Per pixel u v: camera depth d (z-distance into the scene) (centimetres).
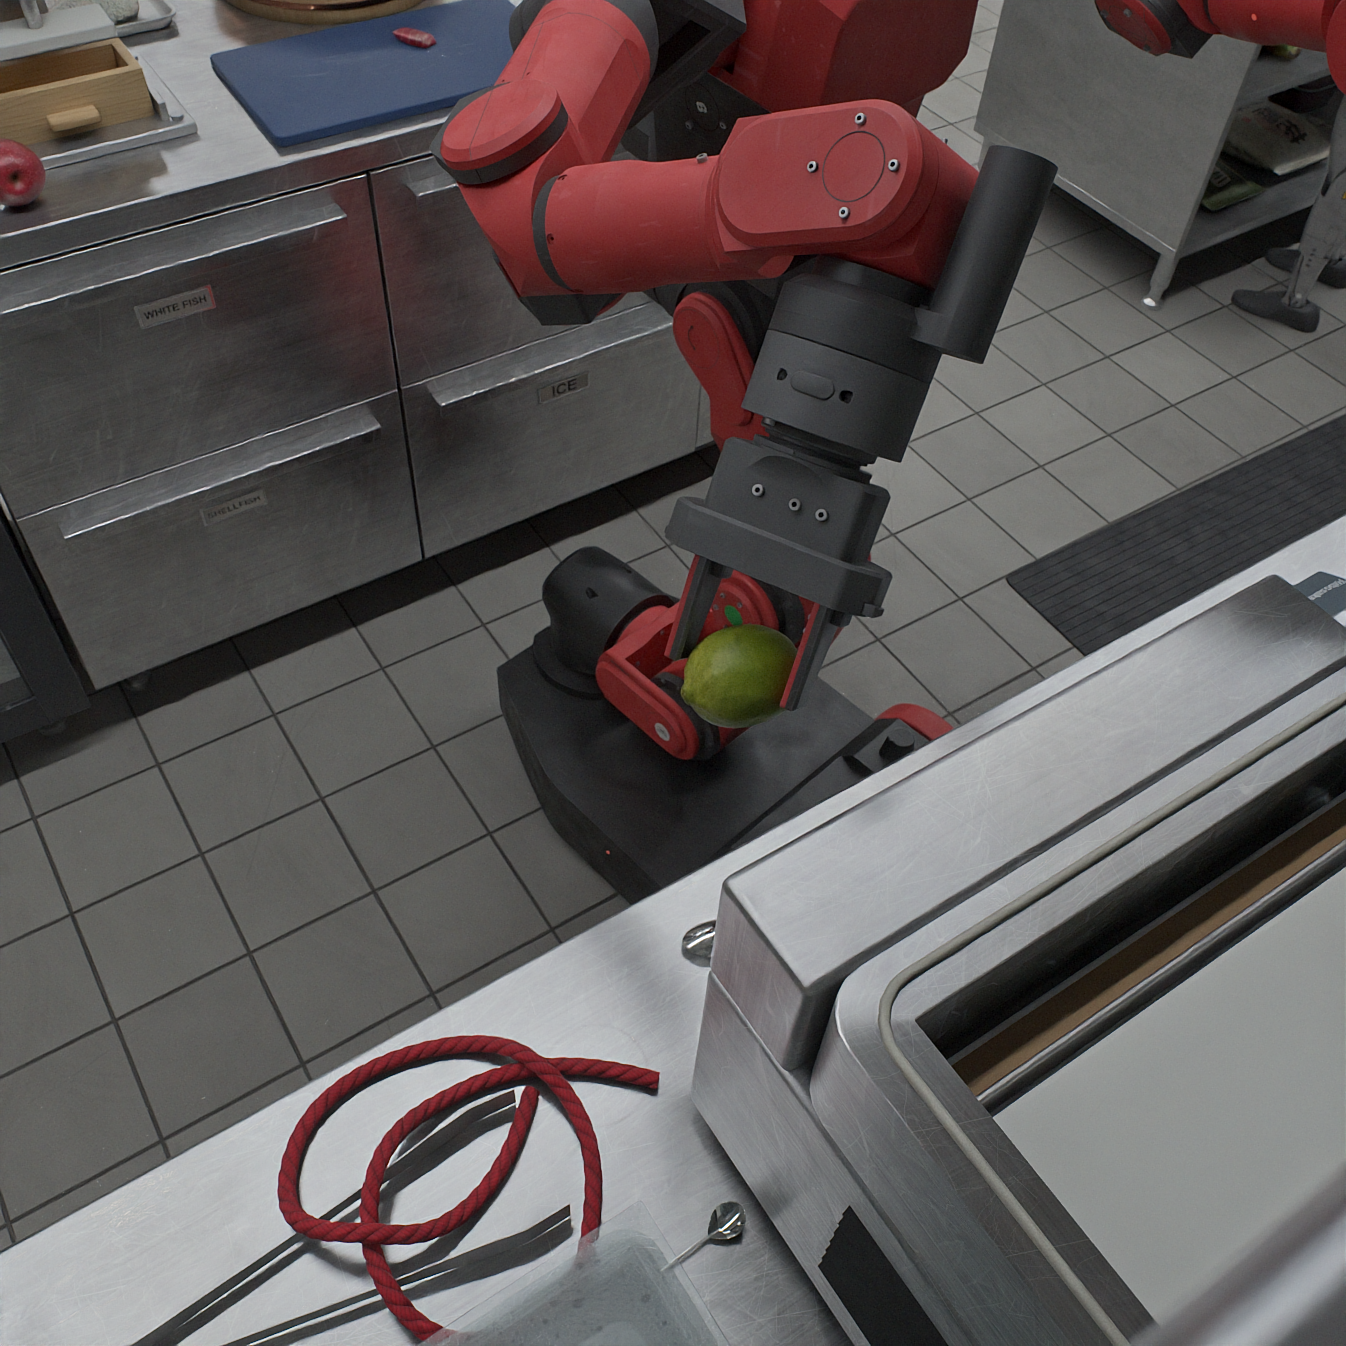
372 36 181.9
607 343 210.7
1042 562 249.0
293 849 201.6
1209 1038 64.7
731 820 188.1
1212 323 303.6
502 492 224.5
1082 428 276.5
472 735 217.3
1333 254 288.2
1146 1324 51.3
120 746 212.8
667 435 238.7
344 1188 82.3
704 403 239.4
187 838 202.1
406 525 216.9
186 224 160.3
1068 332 298.8
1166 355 294.7
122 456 177.5
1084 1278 52.3
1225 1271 6.9
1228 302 309.4
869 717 201.5
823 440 63.8
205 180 158.6
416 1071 87.4
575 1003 91.1
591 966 93.0
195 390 176.9
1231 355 295.7
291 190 165.2
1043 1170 60.1
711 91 108.5
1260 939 68.4
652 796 190.3
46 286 155.2
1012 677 230.5
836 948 61.4
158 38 182.1
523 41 86.6
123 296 158.5
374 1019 184.2
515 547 246.3
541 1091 86.9
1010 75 310.8
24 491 172.8
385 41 181.1
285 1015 184.0
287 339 179.6
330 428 194.2
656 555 246.5
